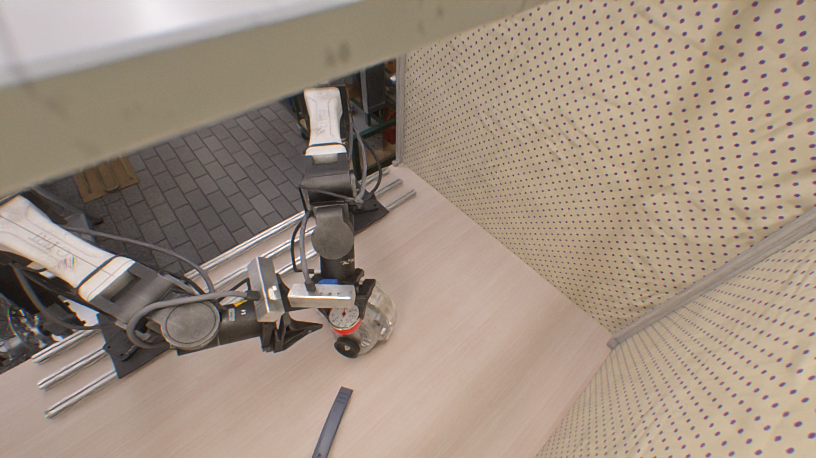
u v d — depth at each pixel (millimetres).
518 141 763
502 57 681
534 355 814
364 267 935
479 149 873
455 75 802
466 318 861
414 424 708
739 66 430
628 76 530
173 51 51
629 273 722
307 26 62
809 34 374
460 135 900
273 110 2725
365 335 713
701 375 399
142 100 52
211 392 721
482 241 1017
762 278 461
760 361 329
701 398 363
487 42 689
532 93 673
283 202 2131
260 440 674
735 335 405
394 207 1068
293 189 2205
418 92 939
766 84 420
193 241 1910
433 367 782
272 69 62
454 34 89
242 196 2139
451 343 819
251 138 2502
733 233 533
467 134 878
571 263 837
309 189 480
